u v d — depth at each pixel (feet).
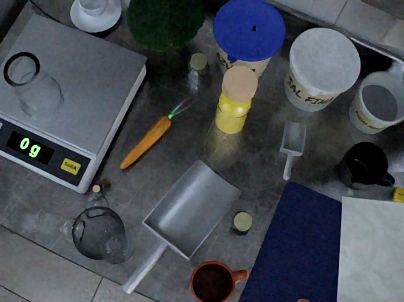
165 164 3.226
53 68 3.103
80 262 3.026
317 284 3.042
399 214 3.196
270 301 3.001
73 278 5.762
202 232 3.071
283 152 3.261
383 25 2.989
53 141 3.023
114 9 3.500
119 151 3.235
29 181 3.151
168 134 3.283
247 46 2.976
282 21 3.034
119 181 3.181
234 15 3.033
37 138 3.022
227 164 3.245
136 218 3.120
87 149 2.965
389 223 3.176
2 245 5.819
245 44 2.979
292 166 3.262
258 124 3.332
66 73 3.097
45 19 3.202
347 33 3.195
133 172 3.201
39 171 2.986
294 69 2.946
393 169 3.291
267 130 3.323
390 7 1.502
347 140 3.332
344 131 3.349
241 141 3.293
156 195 3.167
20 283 5.705
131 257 3.051
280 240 3.109
